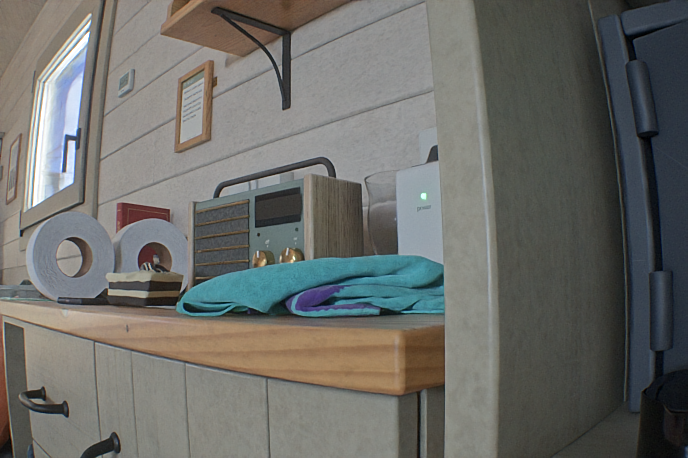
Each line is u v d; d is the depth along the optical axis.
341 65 0.872
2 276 2.827
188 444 0.367
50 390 0.632
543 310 0.186
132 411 0.435
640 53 0.235
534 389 0.178
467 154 0.173
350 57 0.858
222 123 1.112
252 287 0.380
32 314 0.653
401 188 0.545
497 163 0.171
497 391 0.160
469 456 0.162
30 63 2.732
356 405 0.255
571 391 0.202
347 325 0.263
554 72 0.219
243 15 0.900
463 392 0.167
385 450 0.240
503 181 0.173
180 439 0.374
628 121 0.240
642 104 0.227
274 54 1.003
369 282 0.390
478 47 0.173
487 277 0.165
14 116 2.903
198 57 1.215
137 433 0.428
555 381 0.191
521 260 0.176
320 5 0.876
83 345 0.530
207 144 1.149
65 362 0.579
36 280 0.781
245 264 0.660
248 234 0.661
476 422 0.162
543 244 0.190
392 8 0.799
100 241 0.848
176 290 0.660
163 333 0.367
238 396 0.323
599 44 0.283
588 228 0.227
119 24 1.646
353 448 0.254
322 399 0.272
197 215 0.739
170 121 1.293
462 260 0.172
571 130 0.224
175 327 0.355
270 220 0.634
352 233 0.632
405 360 0.224
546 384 0.185
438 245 0.506
